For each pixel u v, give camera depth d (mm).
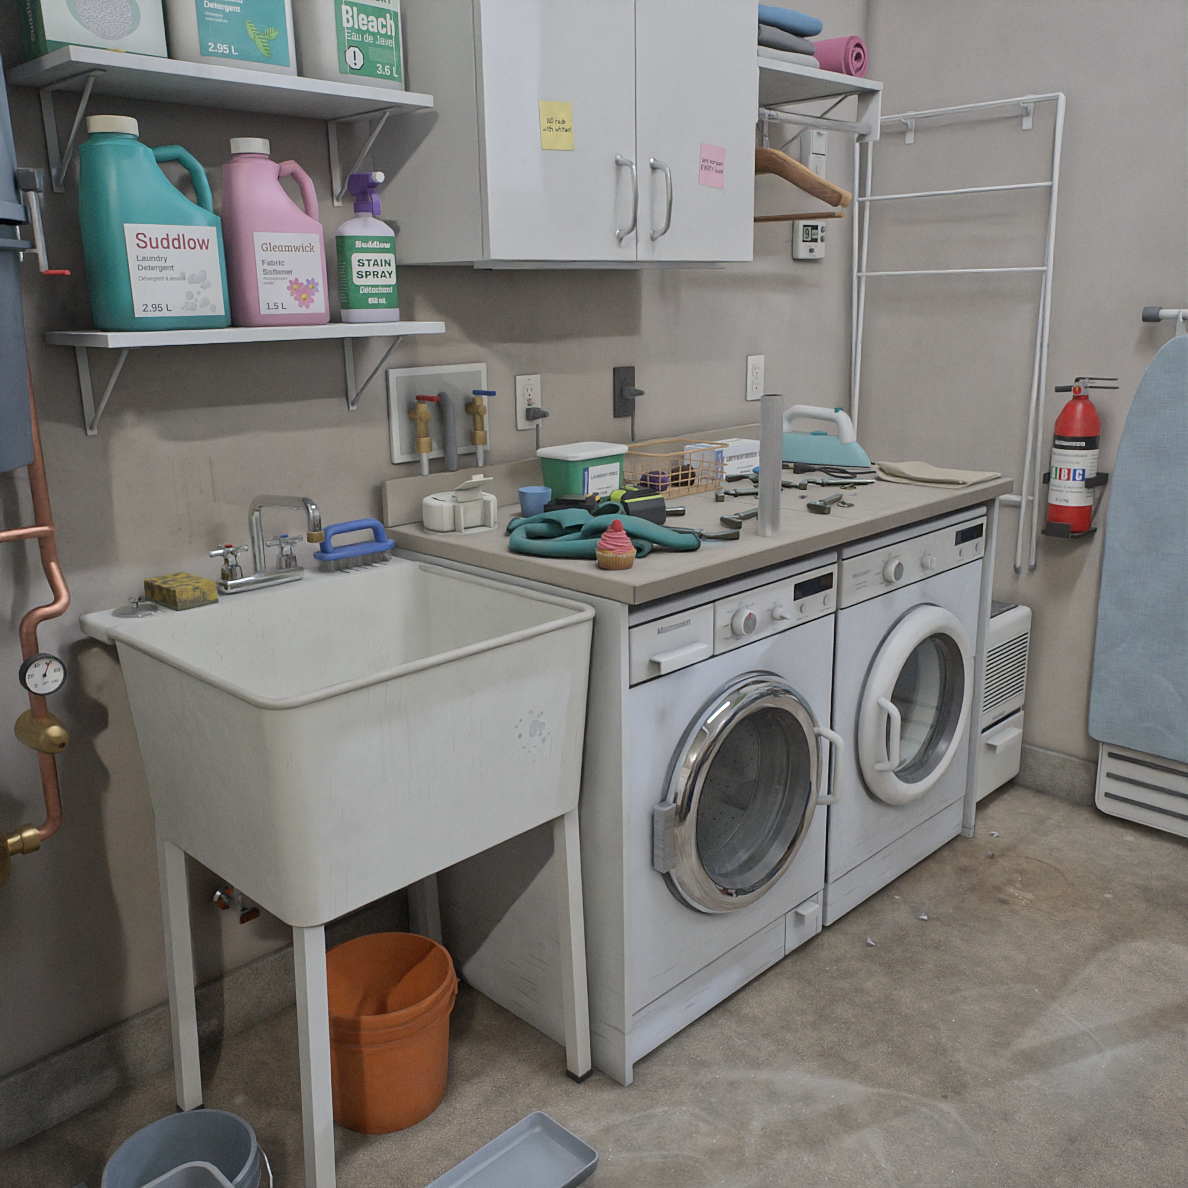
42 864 1837
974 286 2959
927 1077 1982
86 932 1910
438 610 2060
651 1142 1841
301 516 2065
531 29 1851
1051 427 2887
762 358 2953
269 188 1746
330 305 2034
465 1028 2132
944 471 2634
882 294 3149
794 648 2140
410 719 1532
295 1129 1885
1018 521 2997
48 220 1680
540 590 1873
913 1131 1857
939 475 2586
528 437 2426
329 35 1751
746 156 2287
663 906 1983
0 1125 1843
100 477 1796
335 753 1454
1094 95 2668
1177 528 2584
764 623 2049
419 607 2092
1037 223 2815
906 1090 1951
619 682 1779
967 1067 2005
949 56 2891
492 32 1797
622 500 2092
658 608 1831
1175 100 2552
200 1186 1414
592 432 2561
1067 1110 1900
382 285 1924
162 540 1886
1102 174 2688
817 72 2437
